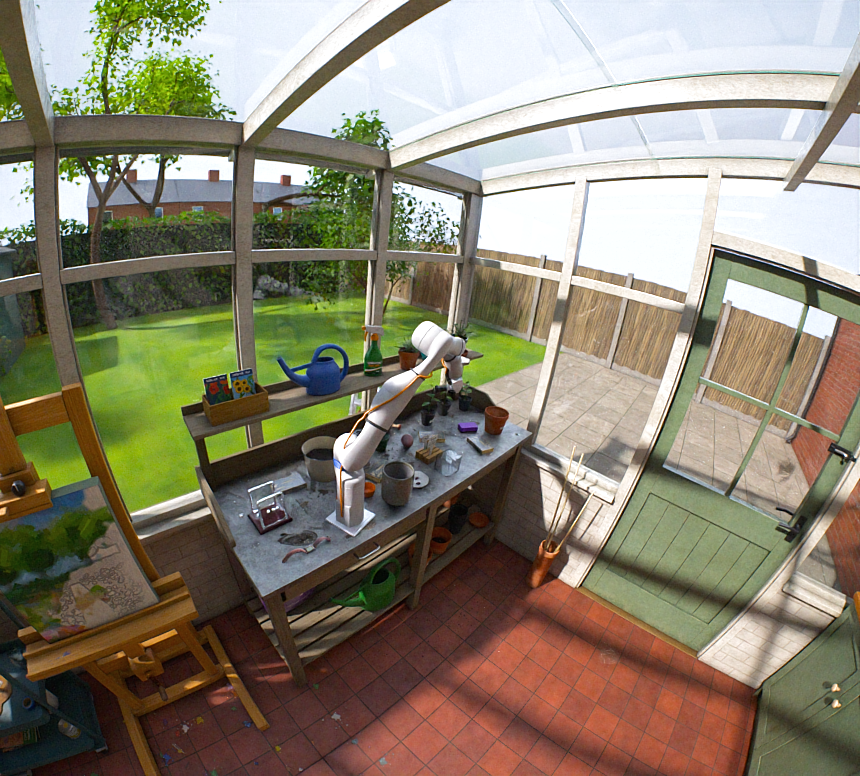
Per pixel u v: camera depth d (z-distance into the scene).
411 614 1.705
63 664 0.524
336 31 0.515
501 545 2.223
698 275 1.135
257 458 1.347
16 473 0.487
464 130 1.053
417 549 1.538
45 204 0.597
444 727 1.136
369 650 1.482
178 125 0.767
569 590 1.868
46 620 0.544
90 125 0.588
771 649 0.975
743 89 0.448
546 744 1.033
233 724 1.013
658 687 1.200
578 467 1.678
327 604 1.504
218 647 1.288
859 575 1.231
